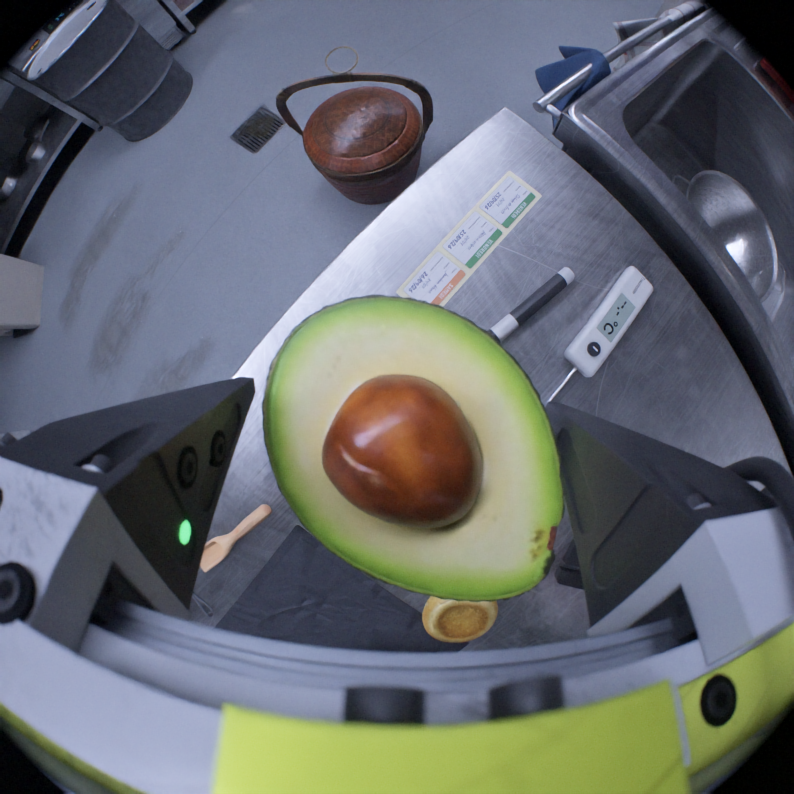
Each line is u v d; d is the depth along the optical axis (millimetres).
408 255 340
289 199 1200
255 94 1181
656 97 350
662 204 276
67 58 561
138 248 1294
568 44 993
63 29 536
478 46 1052
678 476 58
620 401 325
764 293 396
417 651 370
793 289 445
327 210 1188
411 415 80
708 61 264
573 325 326
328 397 98
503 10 1007
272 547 381
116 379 1350
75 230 1344
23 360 1456
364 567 94
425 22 1063
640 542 55
